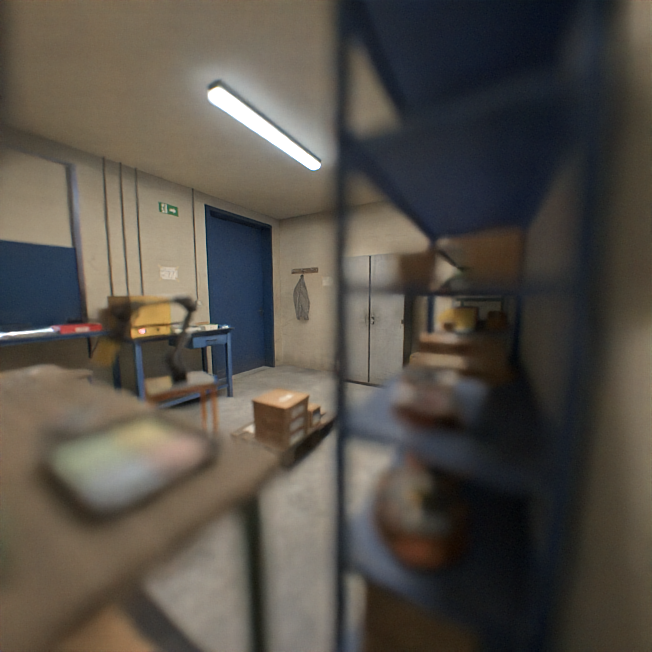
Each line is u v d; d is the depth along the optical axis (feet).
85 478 1.767
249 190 11.911
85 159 8.438
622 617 1.009
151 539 1.343
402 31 2.317
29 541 1.305
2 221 7.002
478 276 1.951
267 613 2.178
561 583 1.594
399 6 2.103
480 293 1.692
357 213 13.896
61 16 4.239
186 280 11.635
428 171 2.616
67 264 8.153
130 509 1.538
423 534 2.282
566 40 2.423
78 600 1.048
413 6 2.101
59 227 8.021
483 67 2.683
